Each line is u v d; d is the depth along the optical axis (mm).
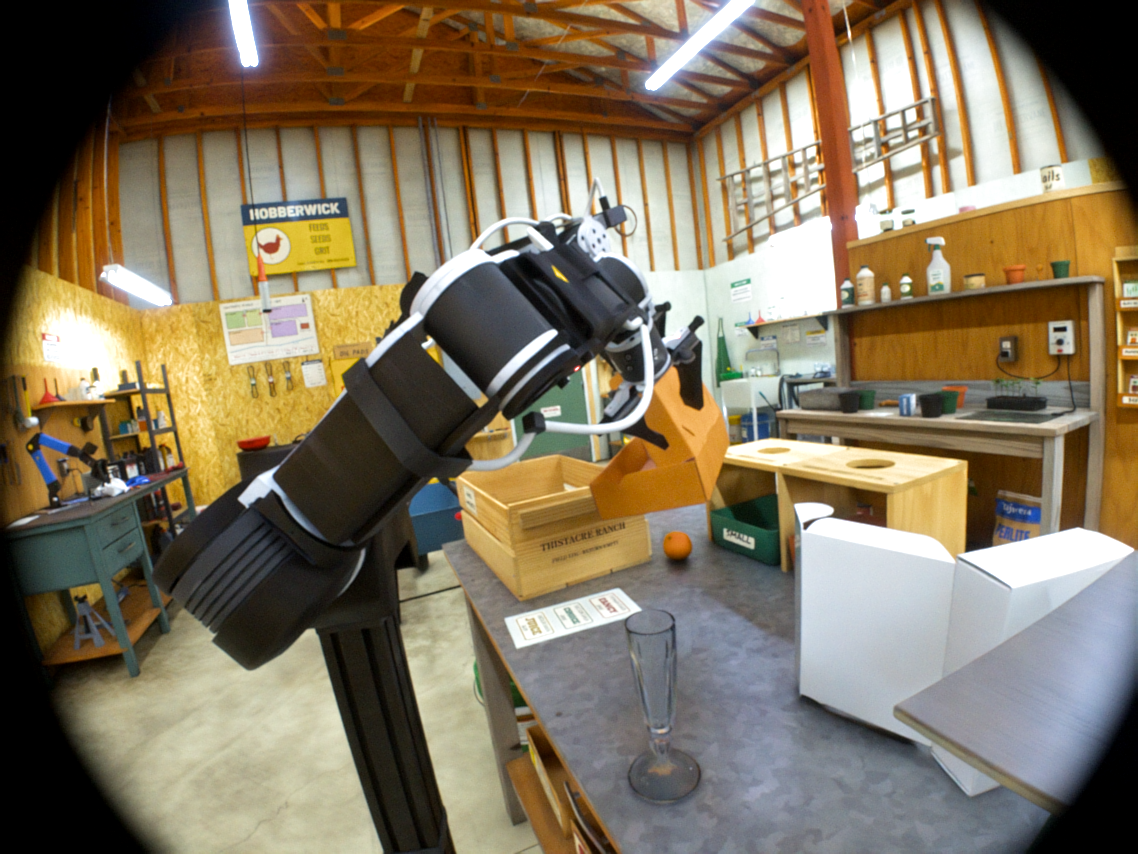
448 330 282
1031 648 226
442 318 280
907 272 2630
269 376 5257
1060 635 229
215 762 1748
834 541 511
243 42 3554
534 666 745
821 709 575
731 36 5157
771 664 679
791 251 5888
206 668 2470
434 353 5541
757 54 5073
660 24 5190
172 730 1942
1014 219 2082
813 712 573
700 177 7199
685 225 7291
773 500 1207
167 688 2280
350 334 5586
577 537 1008
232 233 5054
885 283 2660
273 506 287
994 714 190
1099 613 238
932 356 2594
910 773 458
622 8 5038
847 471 833
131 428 3808
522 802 1248
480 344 279
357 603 419
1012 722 183
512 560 956
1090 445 1898
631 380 540
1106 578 269
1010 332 2209
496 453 6403
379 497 288
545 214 6440
